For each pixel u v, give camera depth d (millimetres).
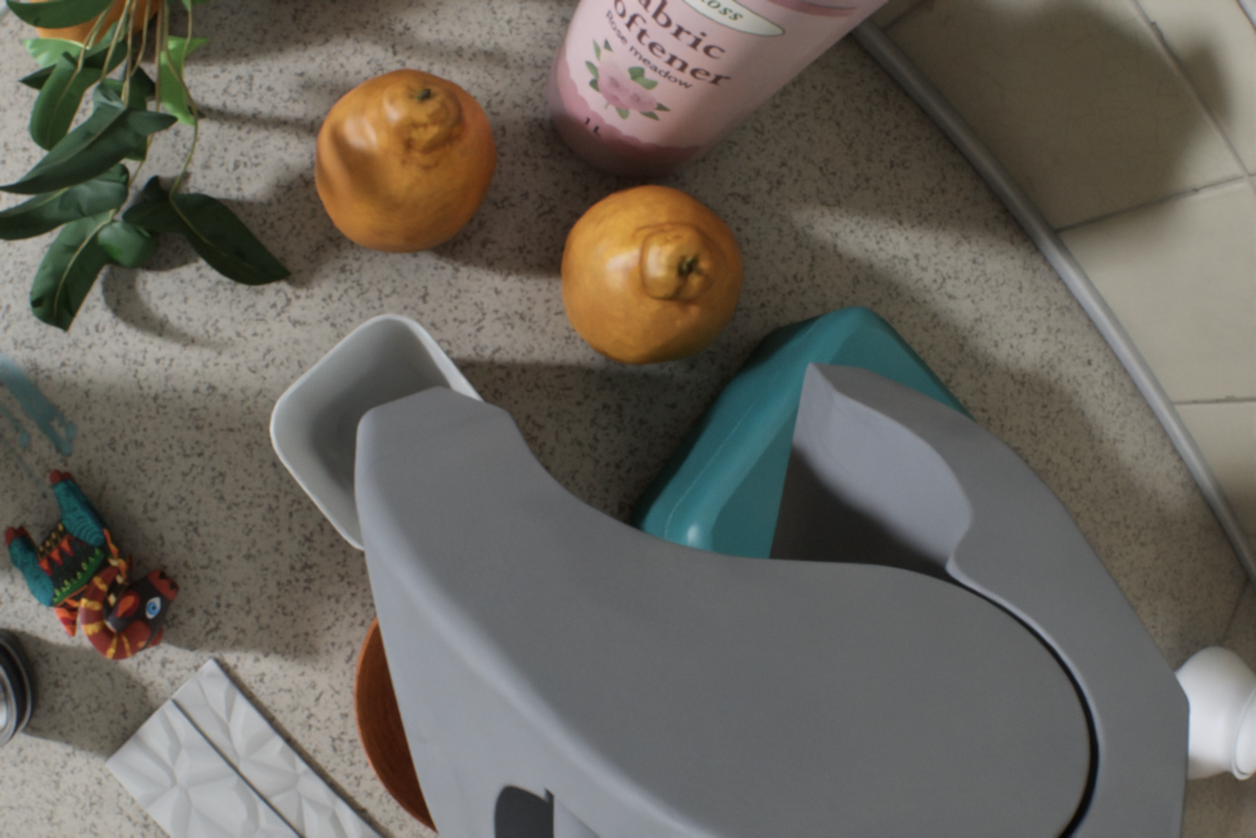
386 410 124
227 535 268
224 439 268
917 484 119
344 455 285
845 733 67
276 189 273
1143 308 405
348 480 284
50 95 163
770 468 272
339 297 285
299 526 280
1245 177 282
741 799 60
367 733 243
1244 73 240
